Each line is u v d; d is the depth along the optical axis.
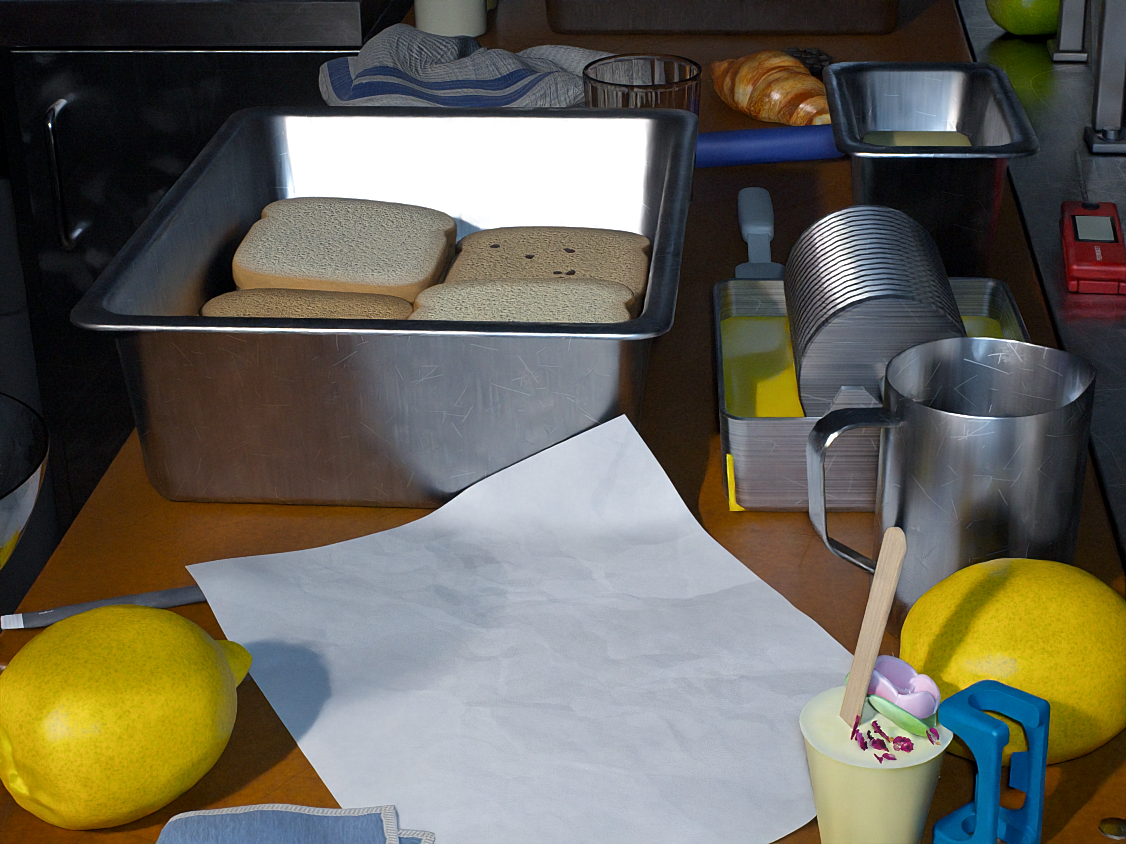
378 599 0.874
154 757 0.705
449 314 0.992
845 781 0.681
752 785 0.747
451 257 1.142
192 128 1.810
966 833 0.706
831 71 1.224
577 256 1.116
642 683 0.810
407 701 0.802
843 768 0.678
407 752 0.771
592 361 0.895
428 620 0.857
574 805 0.738
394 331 0.882
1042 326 1.125
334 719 0.792
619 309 0.987
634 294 1.065
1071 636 0.719
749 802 0.737
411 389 0.910
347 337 0.900
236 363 0.912
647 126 1.154
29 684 0.702
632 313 1.003
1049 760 0.735
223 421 0.928
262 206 1.178
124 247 0.980
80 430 1.950
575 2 1.672
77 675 0.700
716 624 0.849
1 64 1.822
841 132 1.116
